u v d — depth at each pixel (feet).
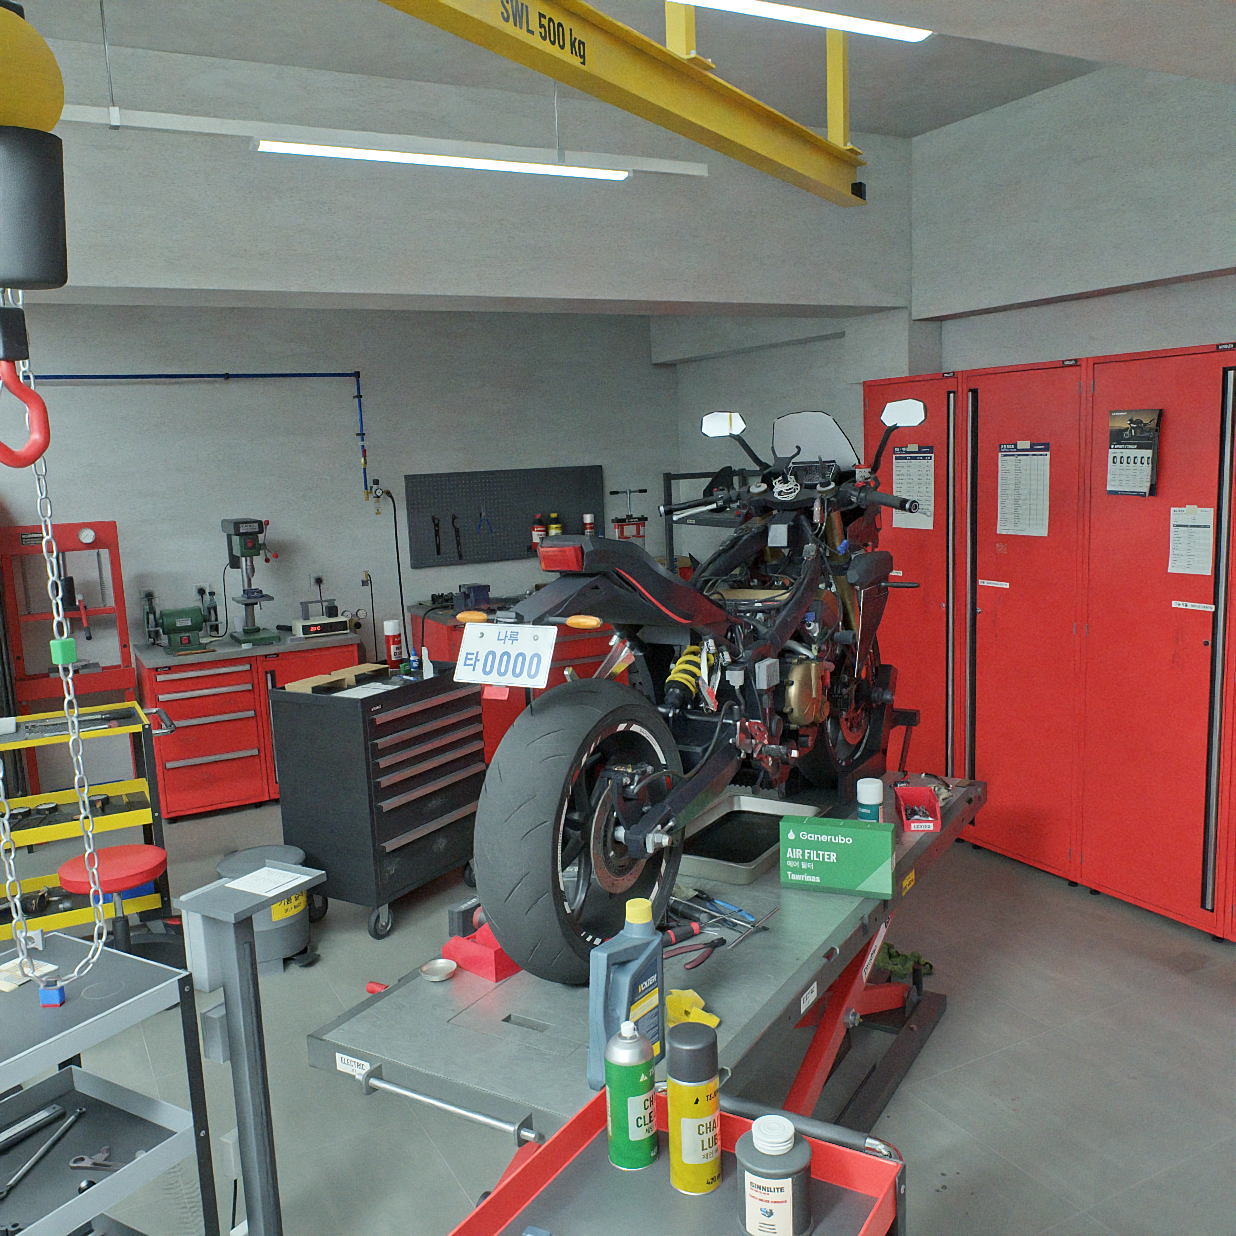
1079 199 14.445
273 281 12.836
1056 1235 8.367
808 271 16.277
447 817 14.542
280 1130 10.086
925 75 13.941
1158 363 12.678
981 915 13.944
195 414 19.971
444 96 13.504
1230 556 12.185
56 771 19.592
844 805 11.159
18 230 3.819
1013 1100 10.073
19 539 17.952
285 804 14.181
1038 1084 10.302
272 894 7.176
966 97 14.932
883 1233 4.368
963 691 15.867
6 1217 6.421
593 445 23.727
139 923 14.782
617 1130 4.812
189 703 18.676
